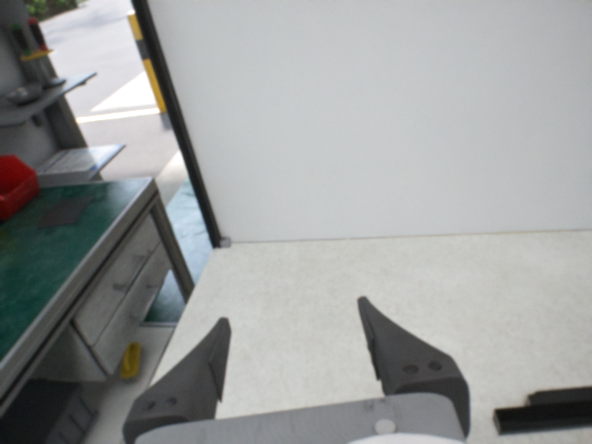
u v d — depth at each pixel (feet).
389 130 2.431
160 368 2.291
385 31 2.133
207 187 2.858
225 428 0.413
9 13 4.975
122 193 3.881
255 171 2.728
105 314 3.346
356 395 1.973
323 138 2.524
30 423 3.721
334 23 2.150
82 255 3.169
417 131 2.408
